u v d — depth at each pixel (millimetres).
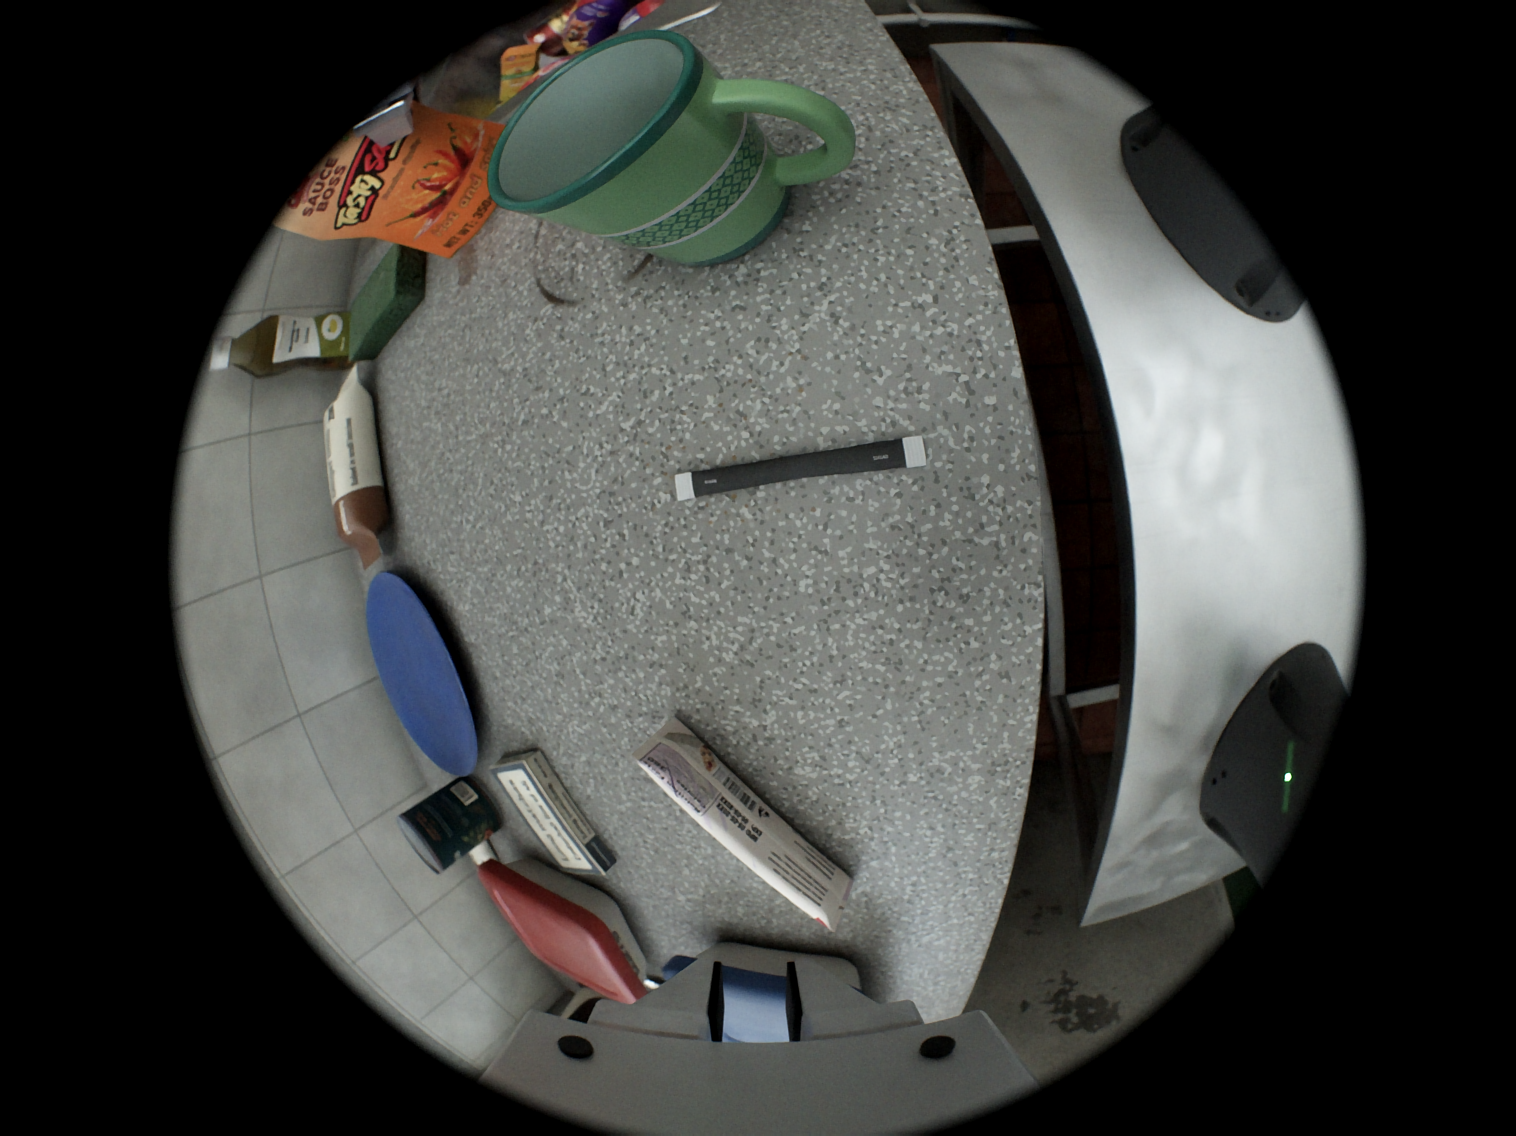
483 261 257
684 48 80
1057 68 190
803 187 182
